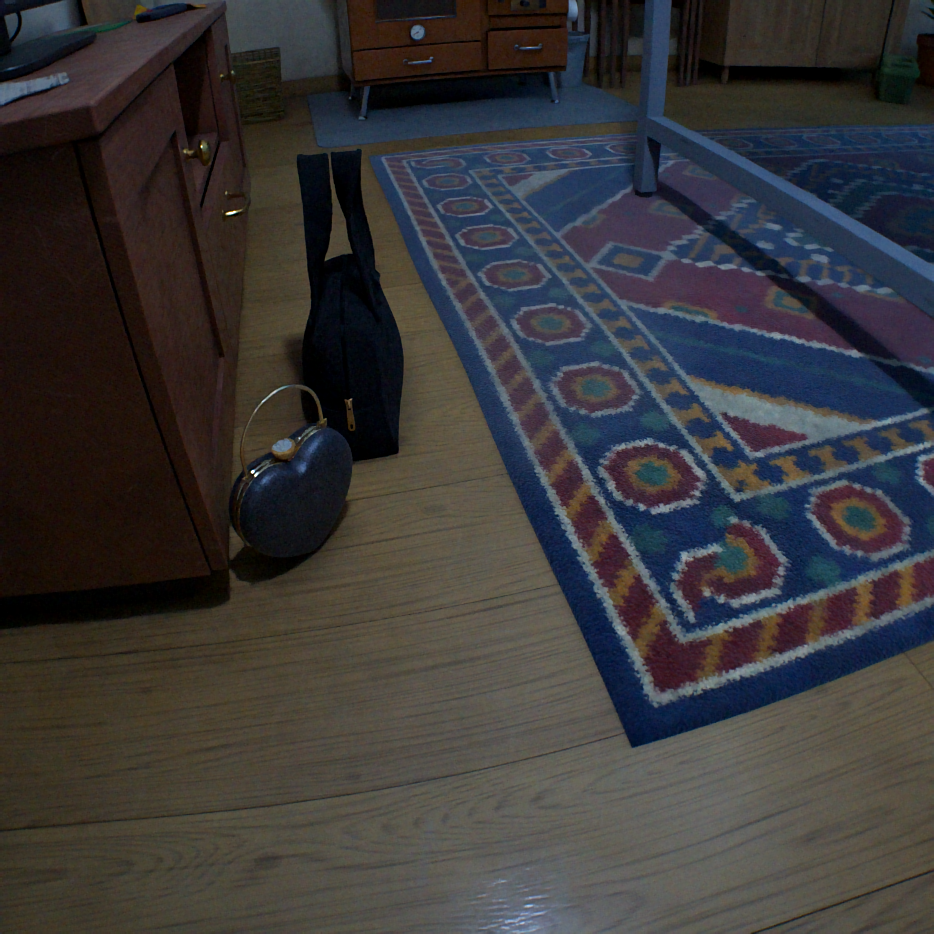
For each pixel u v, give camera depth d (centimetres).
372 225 164.5
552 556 75.9
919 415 90.2
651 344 111.9
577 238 149.6
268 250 156.2
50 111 41.1
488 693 62.6
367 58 237.7
